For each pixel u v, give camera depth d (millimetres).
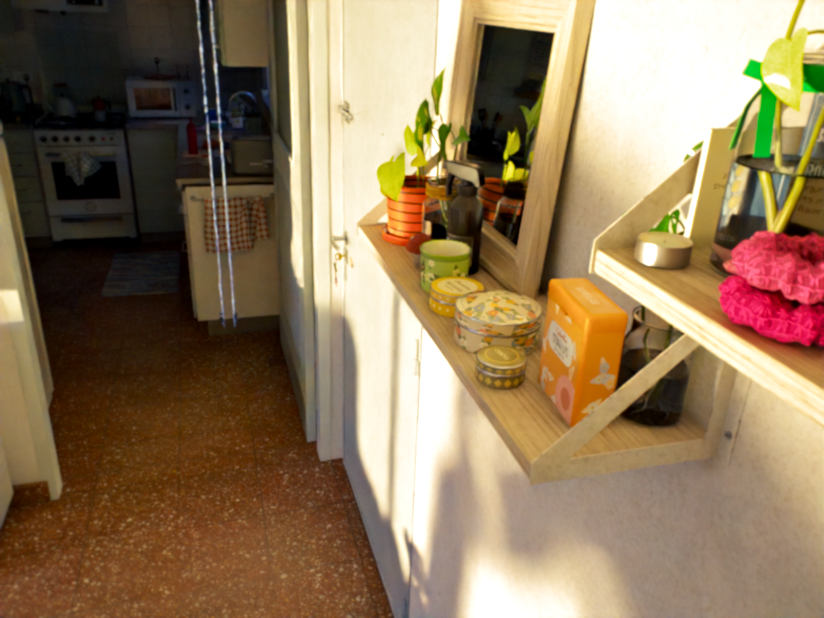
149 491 2766
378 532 2385
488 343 846
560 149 934
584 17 873
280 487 2813
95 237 5221
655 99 771
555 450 655
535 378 812
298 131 2568
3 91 5003
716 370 711
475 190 1063
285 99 3003
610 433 714
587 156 913
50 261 4985
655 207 530
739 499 696
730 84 663
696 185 522
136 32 5309
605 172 875
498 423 731
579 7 866
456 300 895
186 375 3597
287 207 3108
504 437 718
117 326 4083
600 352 686
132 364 3681
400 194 1197
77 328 4041
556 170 945
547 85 941
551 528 1103
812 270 373
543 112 953
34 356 2510
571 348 709
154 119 5193
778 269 379
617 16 827
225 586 2343
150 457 2964
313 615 2247
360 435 2561
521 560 1228
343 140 2422
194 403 3358
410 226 1217
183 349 3853
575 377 702
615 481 911
